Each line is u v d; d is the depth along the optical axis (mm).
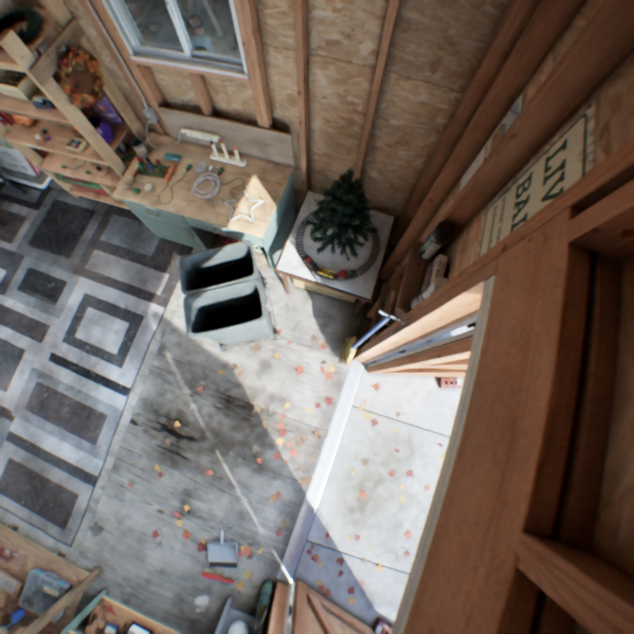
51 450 2420
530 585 269
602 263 352
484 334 514
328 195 1610
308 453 2417
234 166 2130
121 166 2140
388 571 2185
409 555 2208
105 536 2259
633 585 208
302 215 2214
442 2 994
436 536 430
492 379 443
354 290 2075
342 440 2437
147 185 2078
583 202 359
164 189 2094
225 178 2107
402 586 2154
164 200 2074
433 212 1572
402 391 2522
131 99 2043
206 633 2085
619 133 410
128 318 2695
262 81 1530
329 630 1805
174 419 2487
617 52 425
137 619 2042
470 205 920
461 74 1220
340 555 2222
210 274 2214
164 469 2390
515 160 701
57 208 2999
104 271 2811
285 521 2288
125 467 2393
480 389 468
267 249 2285
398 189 2133
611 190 326
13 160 2965
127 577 2183
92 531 2267
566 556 237
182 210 2051
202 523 2288
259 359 2601
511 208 715
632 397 291
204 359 2605
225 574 2193
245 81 1543
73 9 1445
